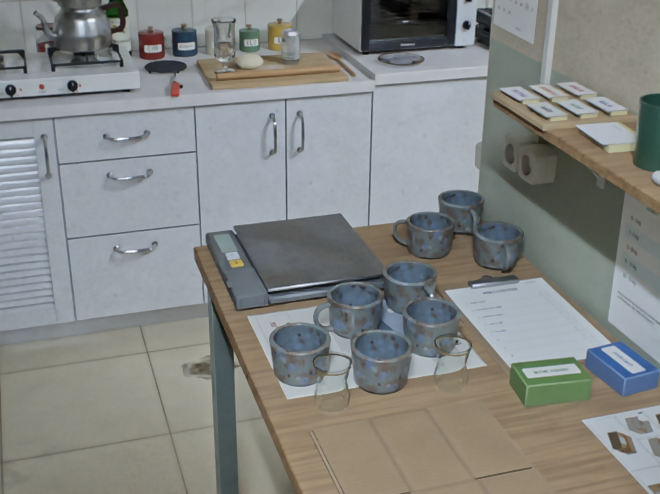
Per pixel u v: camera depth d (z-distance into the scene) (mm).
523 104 1654
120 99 3071
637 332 1690
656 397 1580
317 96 3278
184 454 2849
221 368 2147
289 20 3747
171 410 3046
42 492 2692
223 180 3300
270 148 3304
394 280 1784
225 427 2215
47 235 3194
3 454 2841
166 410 3046
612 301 1753
